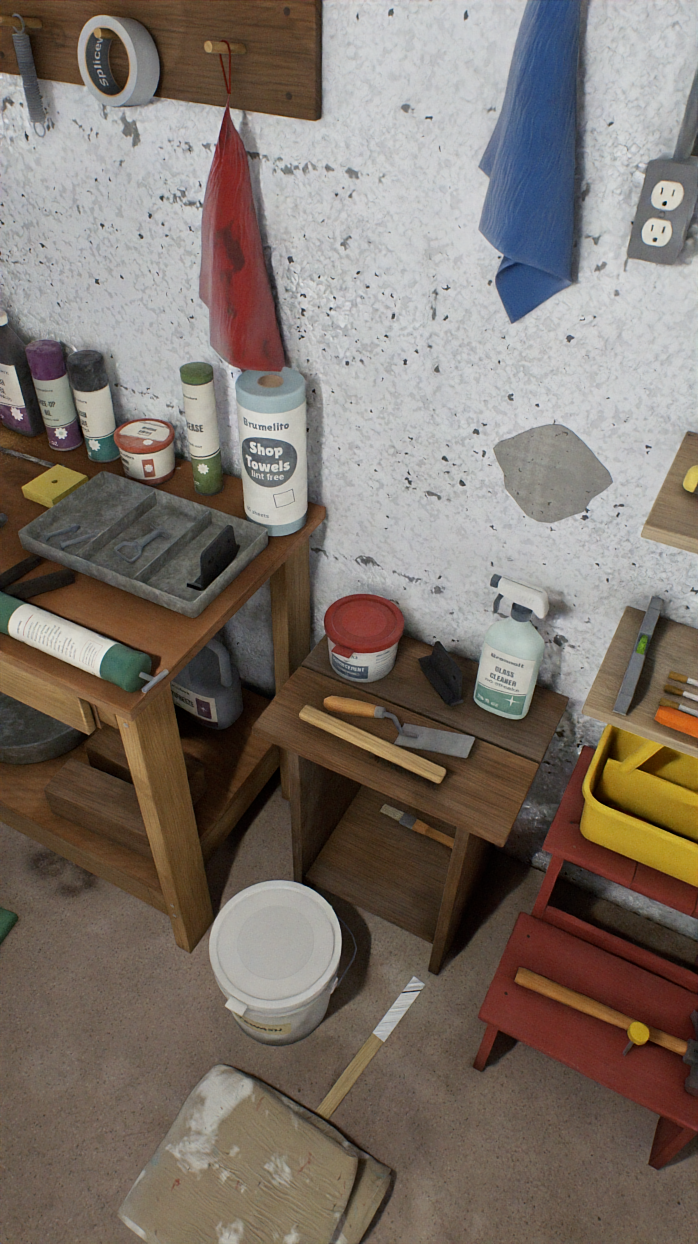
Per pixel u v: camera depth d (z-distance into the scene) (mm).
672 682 1213
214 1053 1607
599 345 1107
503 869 1909
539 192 960
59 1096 1547
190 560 1378
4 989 1689
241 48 1066
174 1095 1552
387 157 1099
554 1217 1425
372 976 1722
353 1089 1565
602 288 1063
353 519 1524
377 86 1046
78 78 1216
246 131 1169
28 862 1899
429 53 993
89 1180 1451
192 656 1247
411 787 1347
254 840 1952
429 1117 1533
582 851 1380
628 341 1084
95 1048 1610
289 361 1374
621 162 971
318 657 1558
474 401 1249
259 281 1226
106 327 1523
